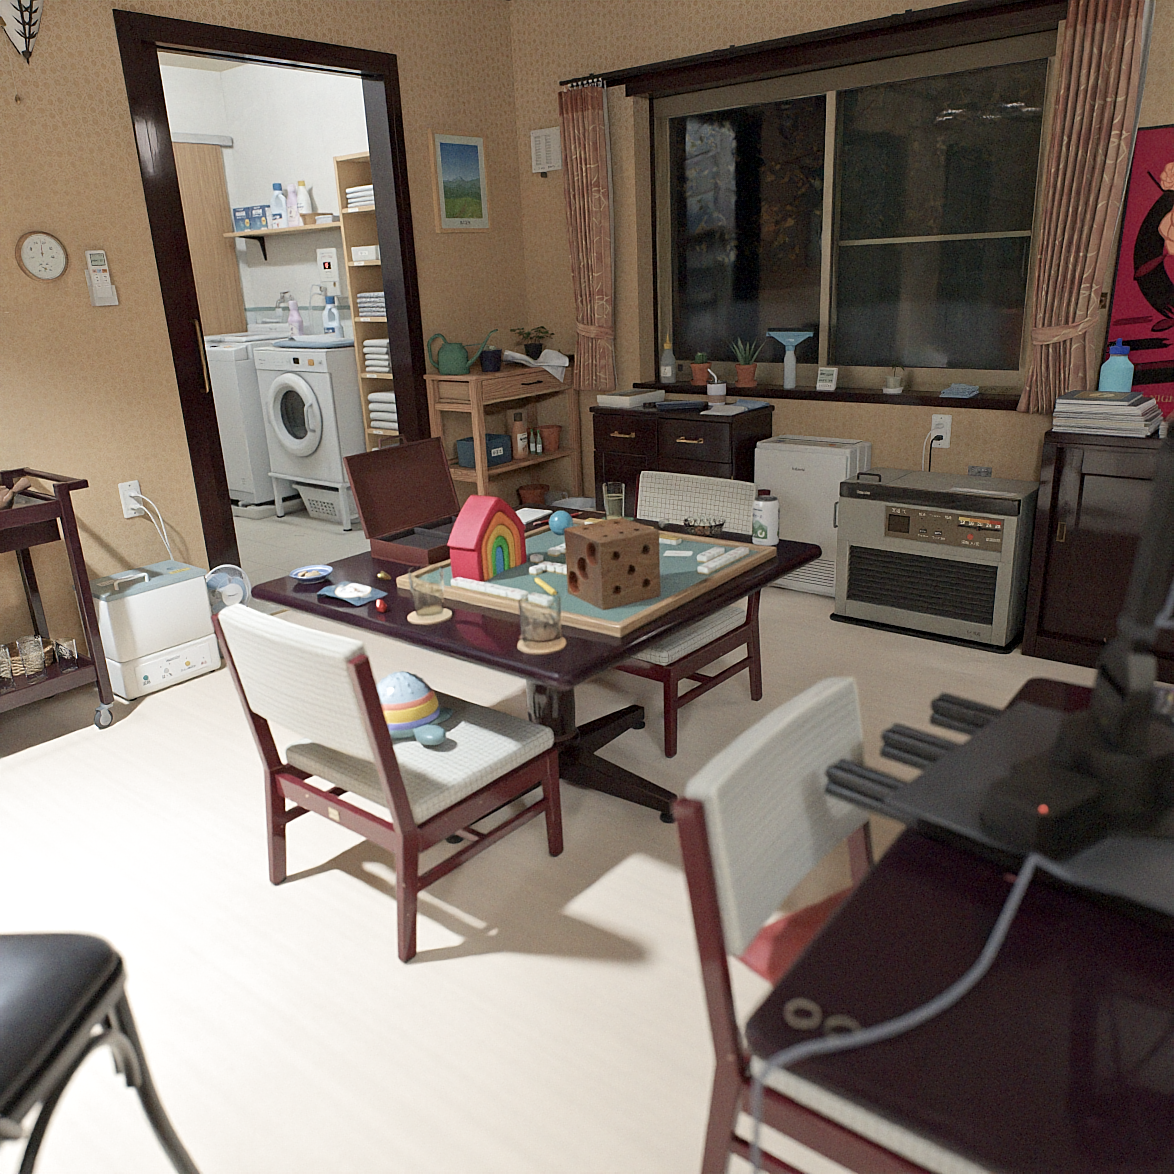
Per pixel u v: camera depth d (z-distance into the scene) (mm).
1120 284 3052
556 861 2211
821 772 1411
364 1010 1790
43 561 3165
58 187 3012
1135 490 2902
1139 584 1108
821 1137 1201
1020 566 3205
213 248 5741
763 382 4116
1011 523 3097
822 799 1415
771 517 2400
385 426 4973
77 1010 1157
